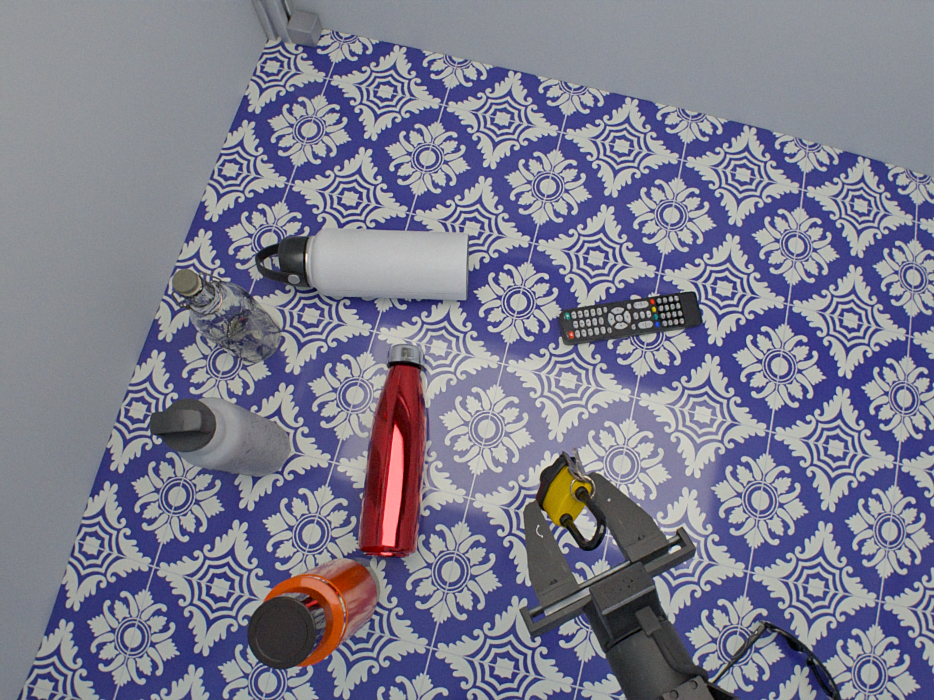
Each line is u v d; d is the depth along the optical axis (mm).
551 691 788
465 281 838
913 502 845
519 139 975
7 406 651
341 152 967
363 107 987
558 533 834
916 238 941
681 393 881
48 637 795
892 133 906
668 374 887
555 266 925
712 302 913
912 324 908
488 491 846
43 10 569
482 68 1005
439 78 1000
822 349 897
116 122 716
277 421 867
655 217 945
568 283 919
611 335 878
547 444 862
